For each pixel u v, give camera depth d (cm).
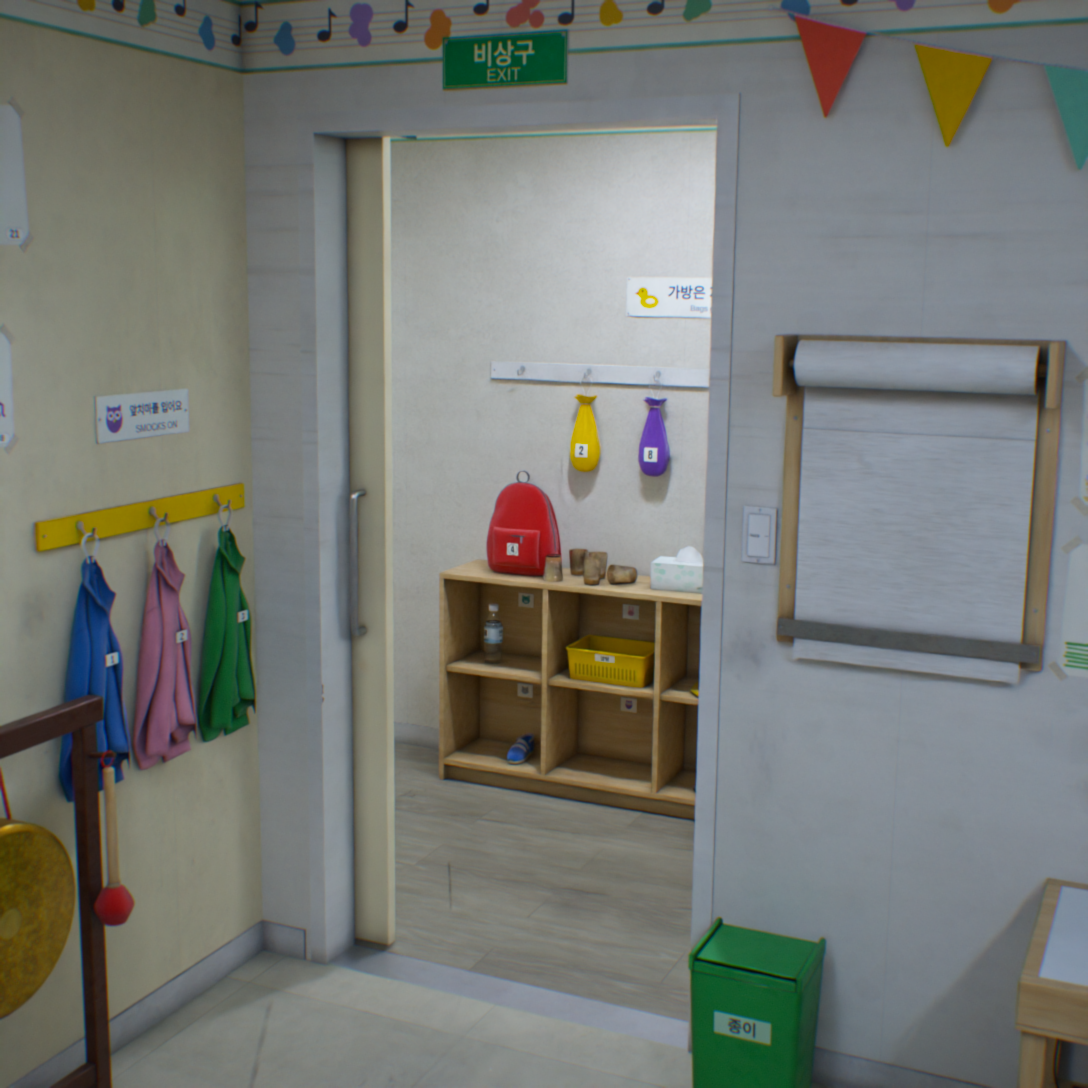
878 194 280.9
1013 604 279.0
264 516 353.5
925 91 274.3
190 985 346.2
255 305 345.2
